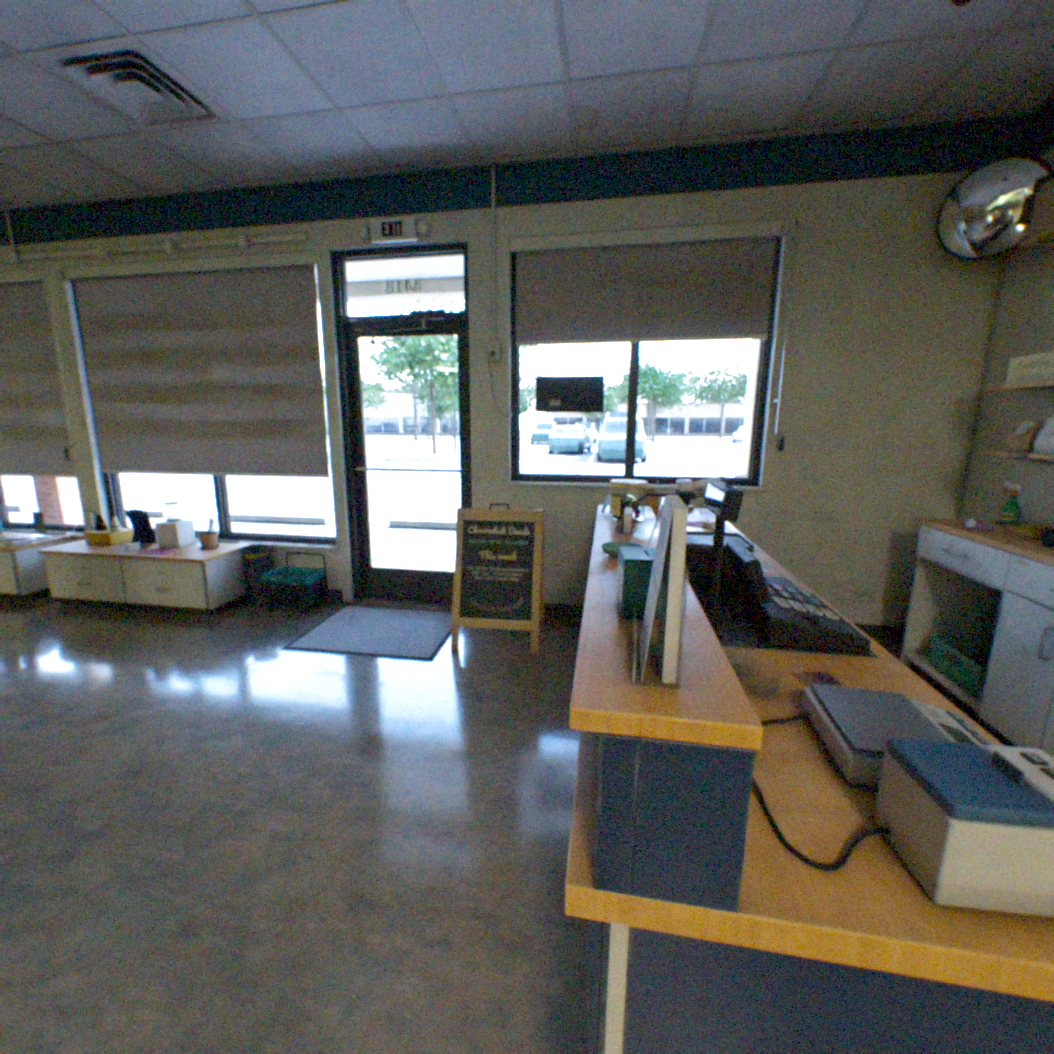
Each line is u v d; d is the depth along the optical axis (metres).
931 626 2.799
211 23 2.037
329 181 3.345
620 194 3.045
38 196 3.588
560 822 1.752
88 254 3.749
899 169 2.771
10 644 3.159
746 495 3.248
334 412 3.658
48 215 3.770
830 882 0.527
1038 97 2.483
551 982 1.248
